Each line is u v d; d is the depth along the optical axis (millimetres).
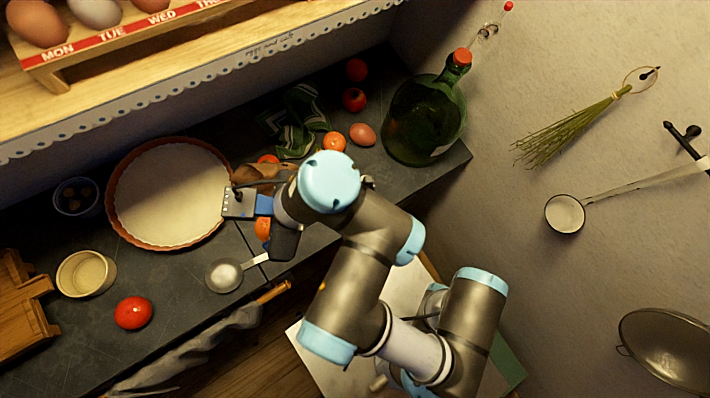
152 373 799
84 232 781
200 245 807
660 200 607
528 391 1485
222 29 437
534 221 915
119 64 402
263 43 446
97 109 389
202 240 812
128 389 797
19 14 317
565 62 629
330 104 974
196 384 1432
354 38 975
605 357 940
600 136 642
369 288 348
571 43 603
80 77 390
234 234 826
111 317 737
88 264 756
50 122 370
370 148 949
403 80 1035
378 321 355
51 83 363
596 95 611
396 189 922
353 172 347
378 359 797
